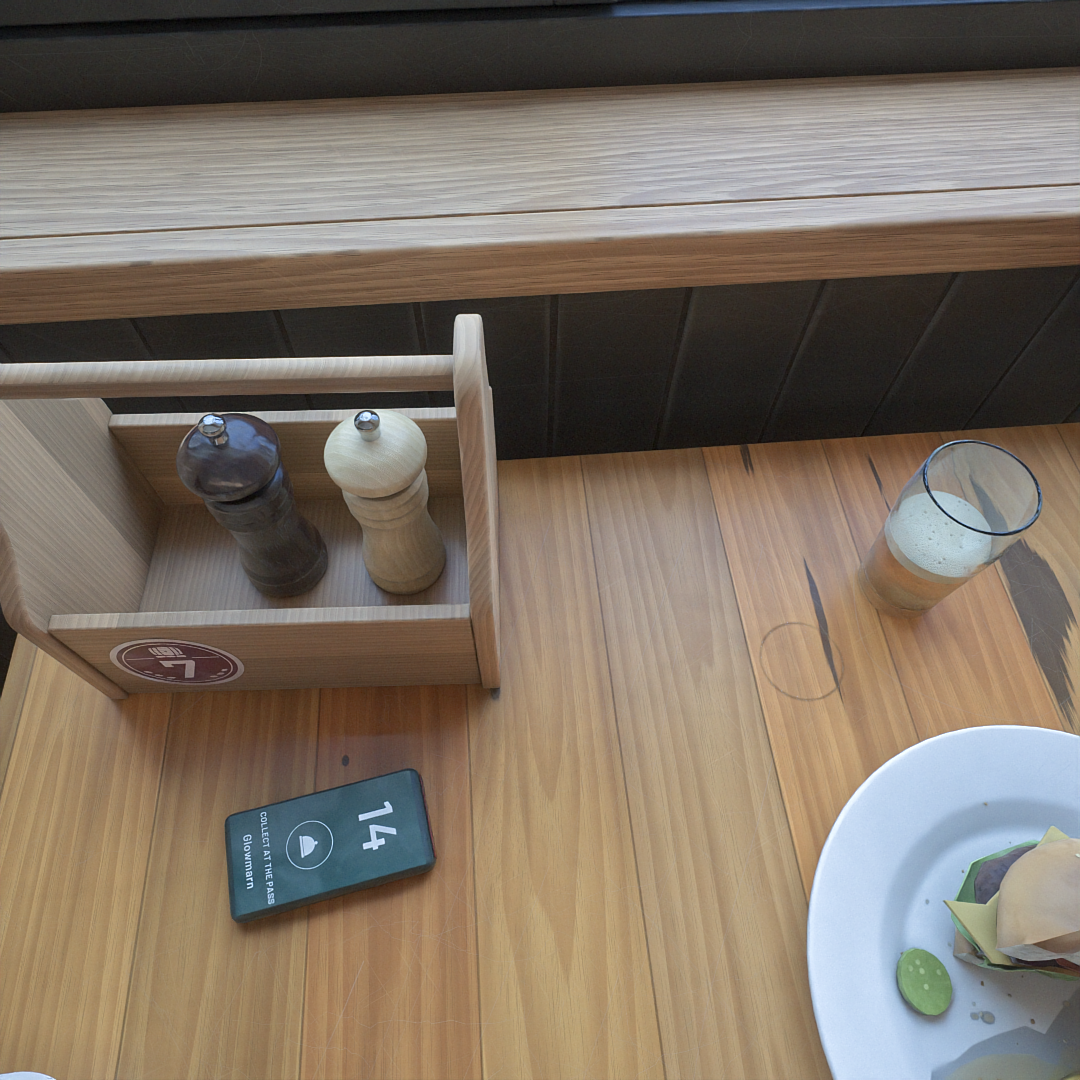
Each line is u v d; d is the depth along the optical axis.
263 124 0.539
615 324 0.590
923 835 0.454
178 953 0.435
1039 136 0.538
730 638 0.531
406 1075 0.408
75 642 0.434
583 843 0.465
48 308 0.494
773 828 0.470
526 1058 0.412
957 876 0.451
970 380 0.681
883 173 0.517
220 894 0.450
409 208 0.497
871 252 0.511
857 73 0.572
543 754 0.491
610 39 0.537
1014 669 0.521
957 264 0.526
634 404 0.672
